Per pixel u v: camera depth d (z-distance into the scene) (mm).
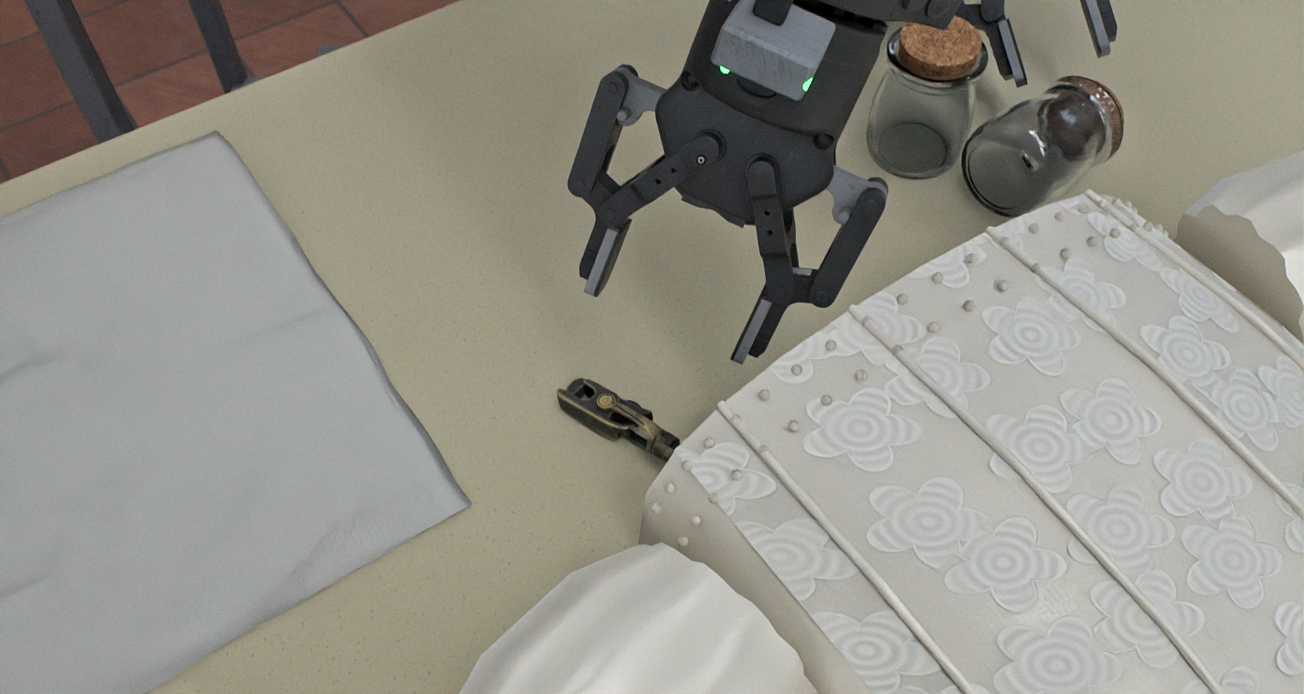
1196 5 805
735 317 651
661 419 612
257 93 754
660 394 621
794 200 519
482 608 551
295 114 743
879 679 454
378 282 665
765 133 509
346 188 707
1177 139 731
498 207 699
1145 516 460
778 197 513
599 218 548
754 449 498
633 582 462
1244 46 781
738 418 505
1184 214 618
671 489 515
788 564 480
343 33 2105
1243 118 741
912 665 450
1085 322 513
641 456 599
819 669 470
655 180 523
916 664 449
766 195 512
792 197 518
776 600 483
